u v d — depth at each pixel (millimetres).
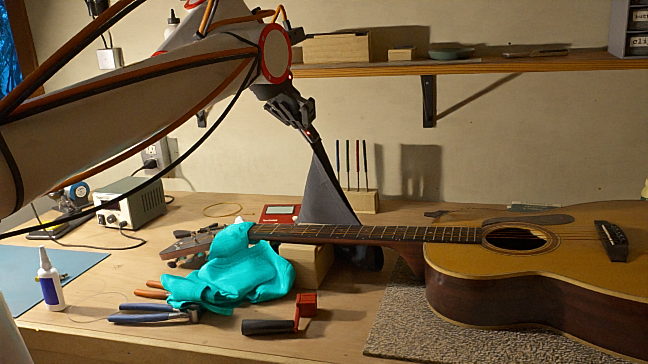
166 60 571
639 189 1232
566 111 1225
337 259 1090
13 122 420
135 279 1063
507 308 805
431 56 1189
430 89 1292
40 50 1590
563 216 963
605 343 742
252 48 647
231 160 1520
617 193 1249
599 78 1184
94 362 950
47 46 1578
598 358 736
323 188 1009
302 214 1091
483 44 1231
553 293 783
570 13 1161
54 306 960
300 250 961
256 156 1492
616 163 1229
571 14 1161
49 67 412
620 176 1235
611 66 1019
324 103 1386
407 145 1358
